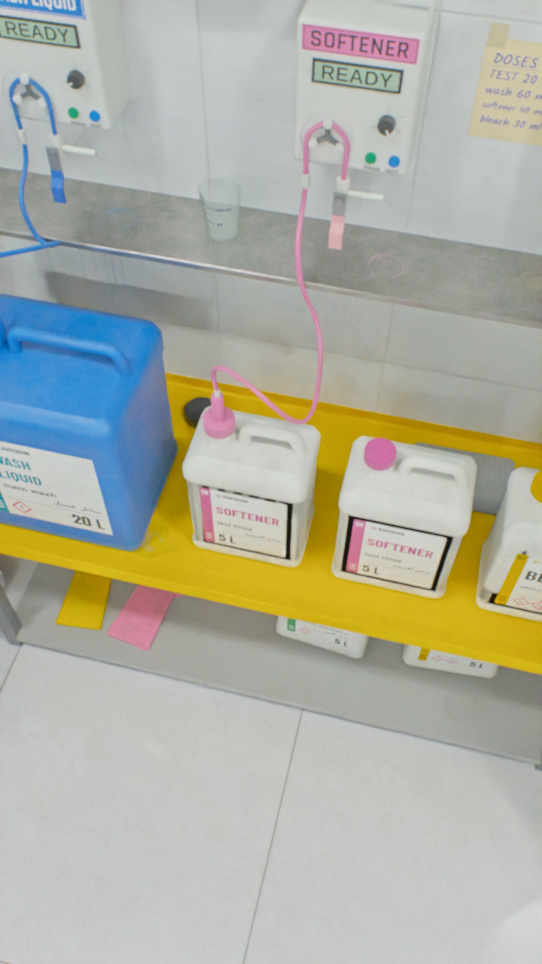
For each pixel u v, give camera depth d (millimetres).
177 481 1544
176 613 1822
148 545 1466
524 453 1588
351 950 1503
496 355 1423
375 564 1359
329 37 977
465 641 1368
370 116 1043
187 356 1610
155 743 1711
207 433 1258
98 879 1566
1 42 1082
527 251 1247
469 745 1667
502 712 1703
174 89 1174
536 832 1620
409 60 977
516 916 1537
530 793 1662
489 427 1568
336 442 1599
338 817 1633
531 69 1037
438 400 1543
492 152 1136
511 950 1506
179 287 1472
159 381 1371
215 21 1084
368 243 1256
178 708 1753
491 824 1628
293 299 1431
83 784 1663
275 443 1282
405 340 1445
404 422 1612
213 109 1184
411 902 1549
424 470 1256
